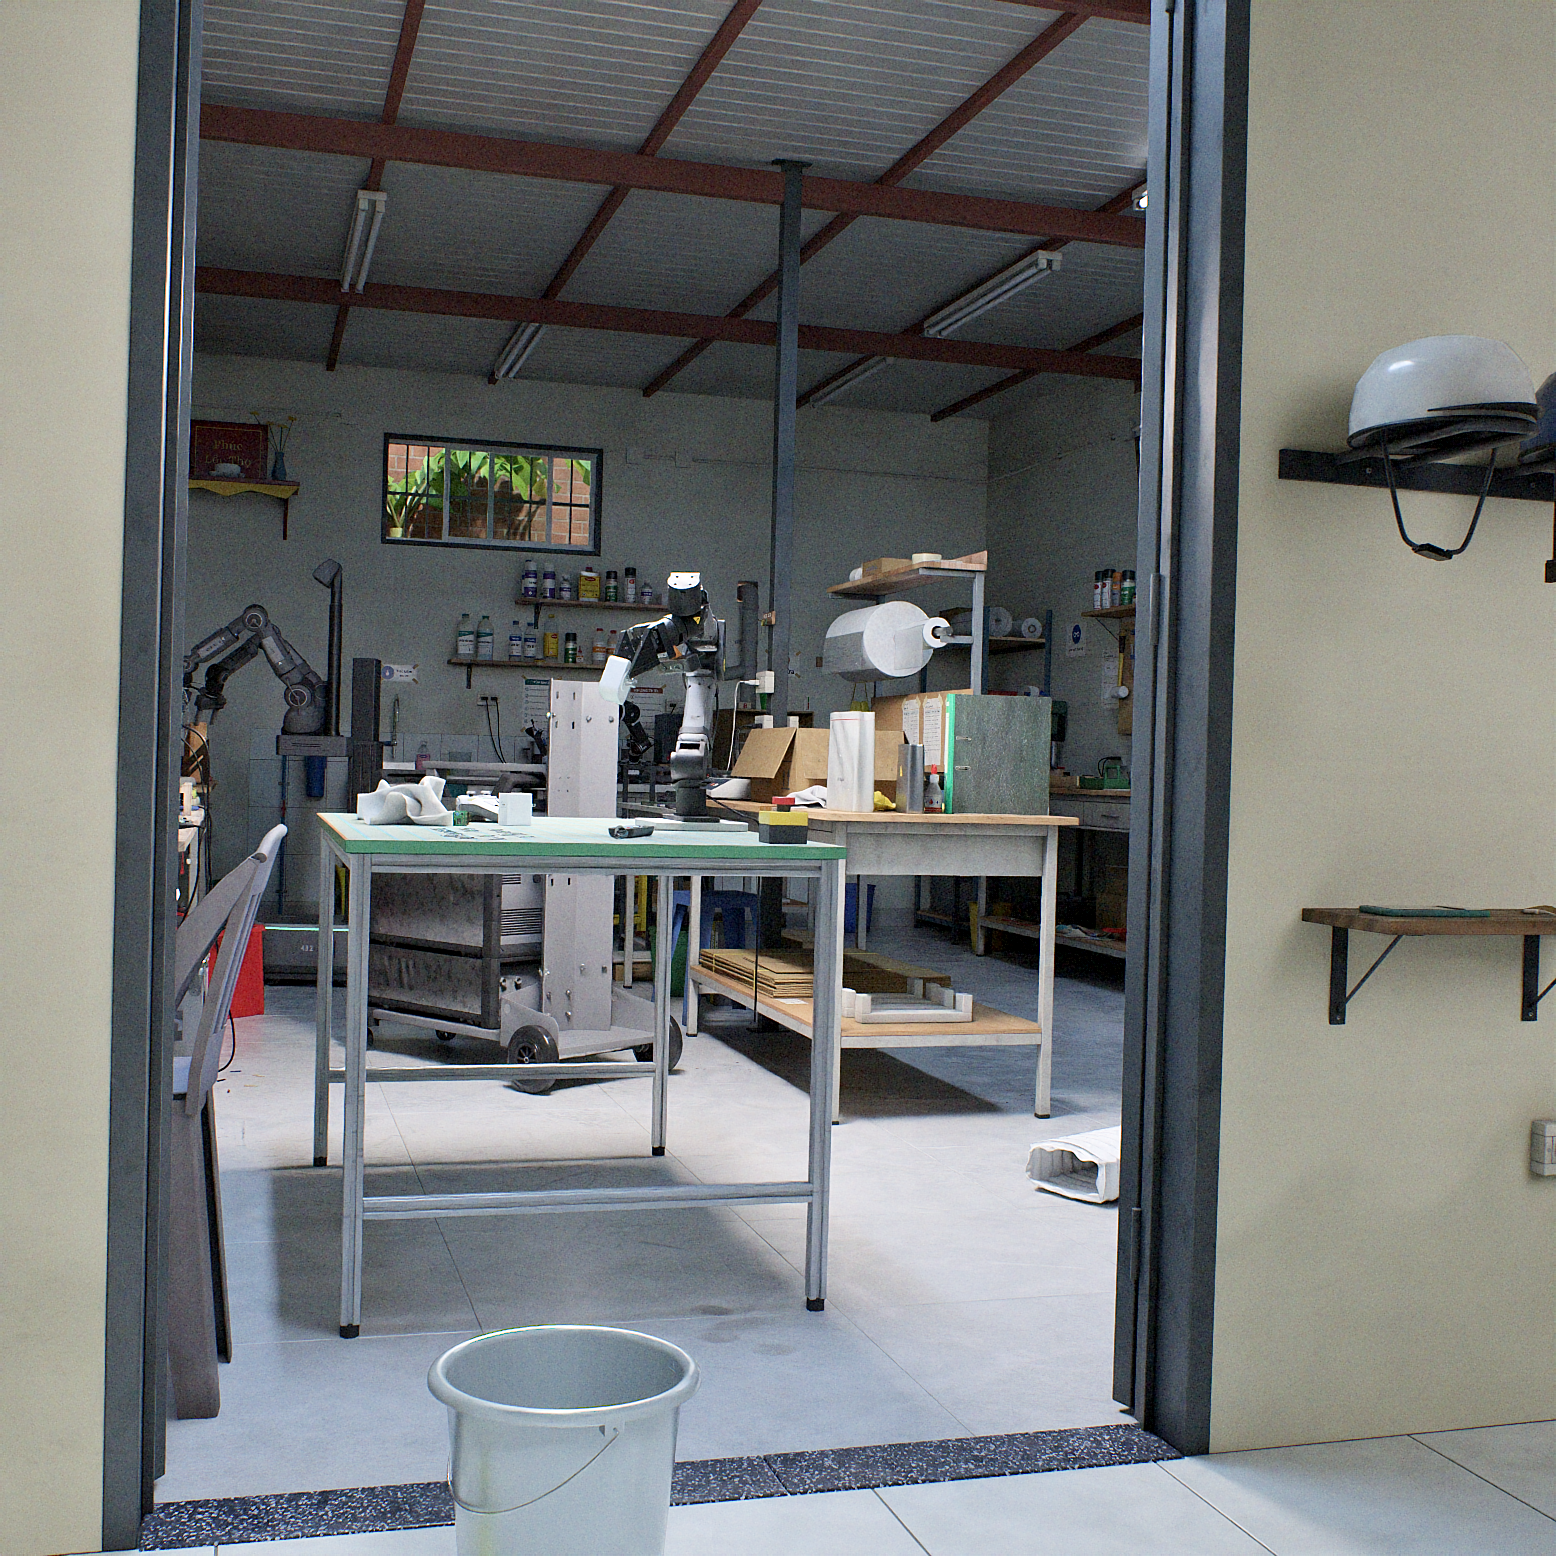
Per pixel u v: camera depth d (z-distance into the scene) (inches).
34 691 78.72
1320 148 96.28
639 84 216.90
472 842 111.90
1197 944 95.08
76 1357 79.55
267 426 372.90
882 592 240.40
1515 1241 100.72
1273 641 95.85
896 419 412.25
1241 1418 95.98
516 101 223.56
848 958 228.82
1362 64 96.95
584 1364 79.99
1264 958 95.96
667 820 142.08
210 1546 80.83
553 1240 134.78
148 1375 83.60
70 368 78.94
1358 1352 97.95
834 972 118.92
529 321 313.65
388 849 110.49
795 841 120.78
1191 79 97.76
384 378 380.10
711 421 400.09
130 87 79.46
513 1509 69.86
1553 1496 90.53
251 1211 140.59
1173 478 97.79
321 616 377.18
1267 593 95.71
